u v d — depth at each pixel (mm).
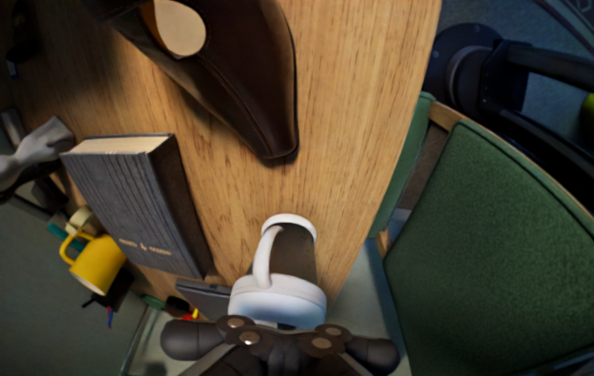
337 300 729
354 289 763
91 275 233
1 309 130
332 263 266
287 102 112
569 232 95
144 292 497
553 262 109
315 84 120
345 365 51
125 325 483
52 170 161
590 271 70
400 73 106
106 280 259
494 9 331
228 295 335
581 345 63
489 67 412
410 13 77
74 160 127
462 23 398
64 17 61
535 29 304
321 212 203
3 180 76
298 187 184
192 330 61
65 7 55
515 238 156
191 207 207
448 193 279
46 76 93
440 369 246
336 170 168
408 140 372
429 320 302
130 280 404
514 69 380
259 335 65
